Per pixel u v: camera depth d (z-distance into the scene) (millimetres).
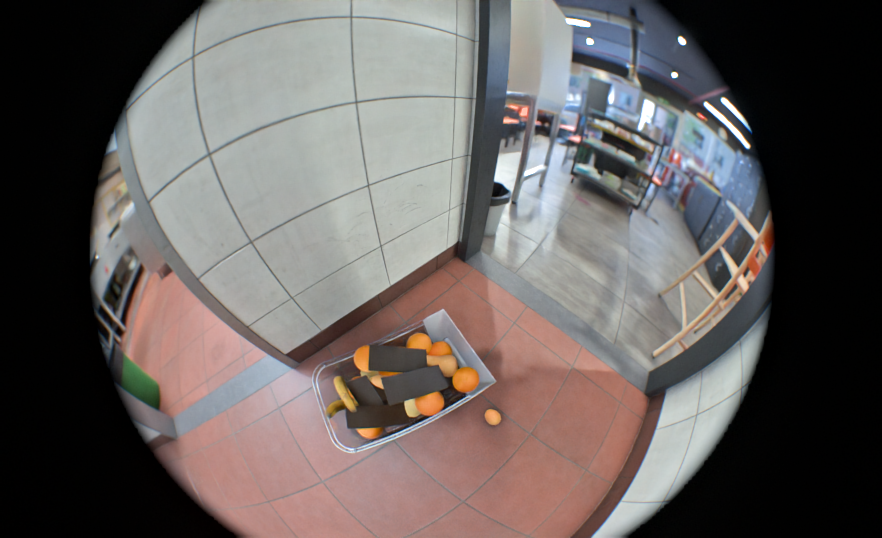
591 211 1401
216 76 96
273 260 367
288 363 534
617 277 868
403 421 431
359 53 245
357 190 442
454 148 580
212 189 202
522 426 446
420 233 696
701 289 683
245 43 93
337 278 536
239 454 244
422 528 199
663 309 662
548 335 675
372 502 263
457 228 852
